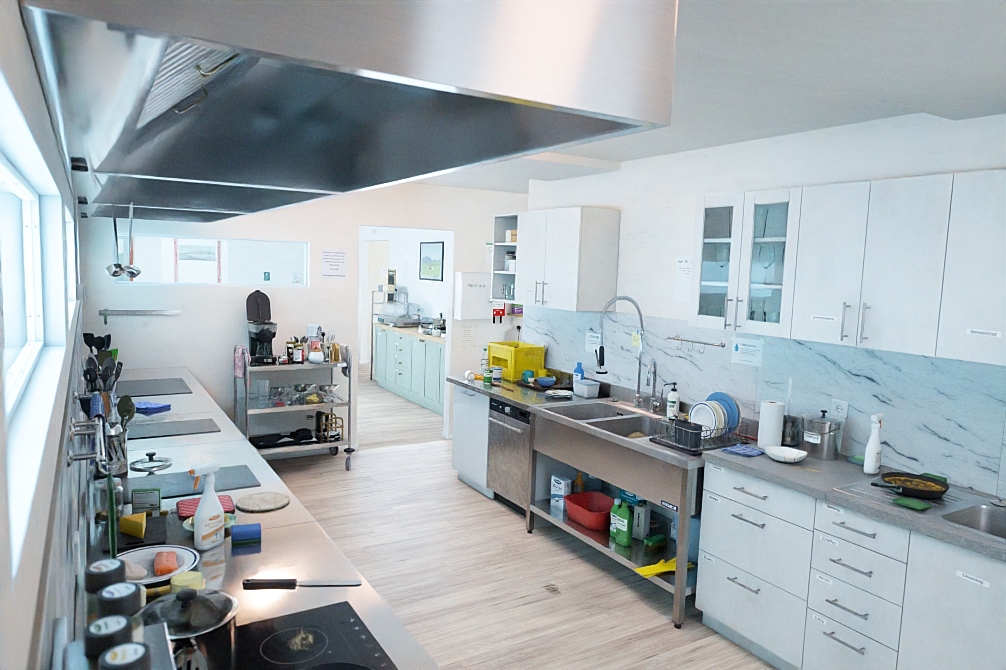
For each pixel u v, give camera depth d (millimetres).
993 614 2277
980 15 1738
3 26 557
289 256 11063
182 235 5434
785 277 3199
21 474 756
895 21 1799
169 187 3732
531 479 4489
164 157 2233
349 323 6220
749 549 3120
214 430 3529
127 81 1081
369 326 11893
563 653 3144
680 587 3363
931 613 2446
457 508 4954
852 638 2704
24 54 754
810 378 3502
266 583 1891
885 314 2801
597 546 3913
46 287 1736
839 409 3368
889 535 2568
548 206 5464
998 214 2446
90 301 5160
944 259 2604
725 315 3451
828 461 3220
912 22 1802
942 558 2409
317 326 5727
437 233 8980
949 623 2395
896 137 3110
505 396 4739
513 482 4797
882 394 3185
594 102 1064
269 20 809
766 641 3053
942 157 2946
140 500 2436
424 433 7085
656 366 4354
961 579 2358
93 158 1813
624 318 4707
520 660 3077
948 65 2152
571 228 4634
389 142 2201
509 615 3468
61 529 1066
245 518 2376
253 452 3177
